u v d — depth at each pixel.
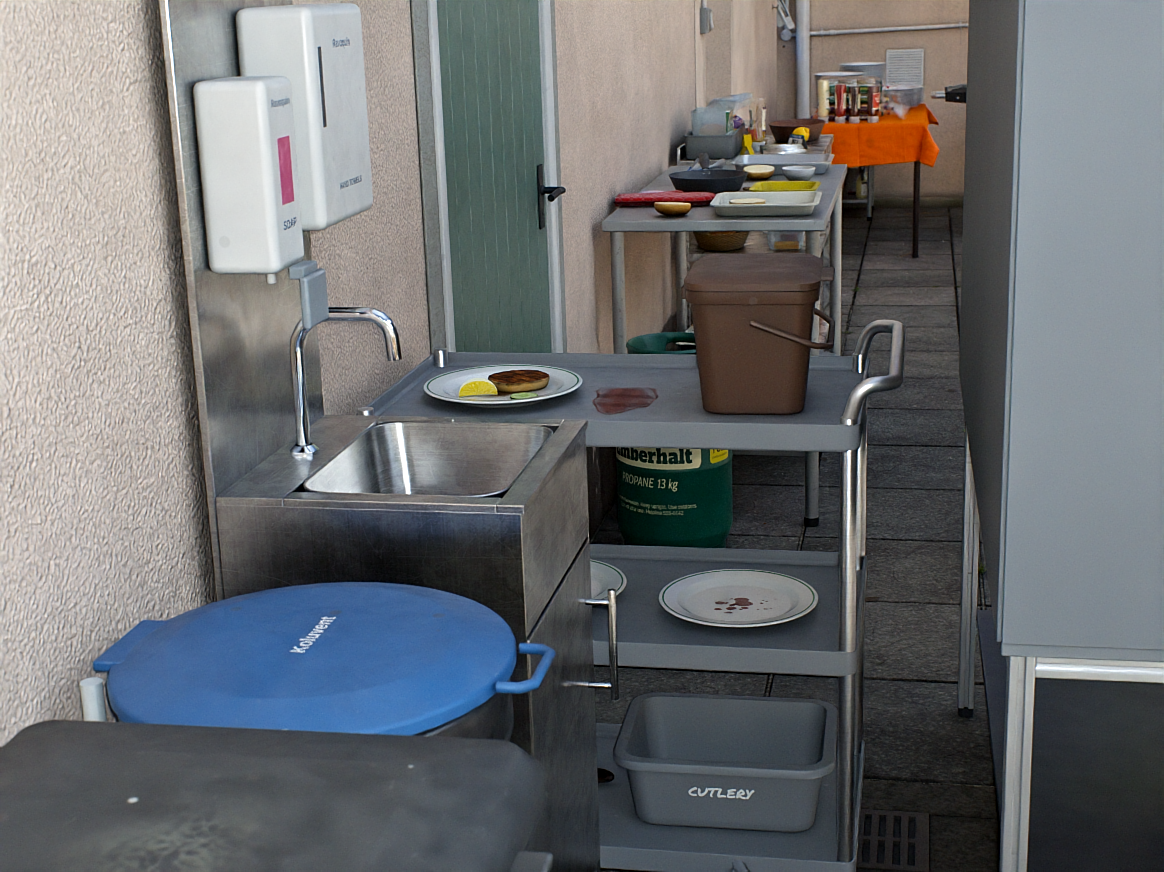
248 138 1.976
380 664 1.681
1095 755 2.789
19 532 1.683
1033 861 2.468
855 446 2.412
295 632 1.765
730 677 3.706
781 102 10.784
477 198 3.396
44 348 1.724
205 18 2.016
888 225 10.012
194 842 1.222
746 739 2.927
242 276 2.142
